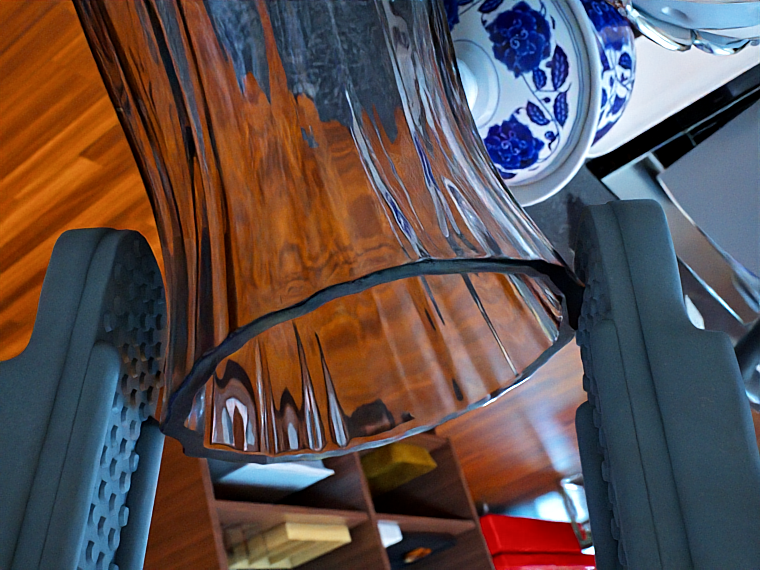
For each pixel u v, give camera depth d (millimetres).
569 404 4092
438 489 3633
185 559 2271
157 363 146
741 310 788
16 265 1961
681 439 103
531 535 5435
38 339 121
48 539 103
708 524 97
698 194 474
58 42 1467
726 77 446
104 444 122
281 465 2743
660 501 100
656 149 503
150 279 144
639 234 122
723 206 465
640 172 521
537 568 5322
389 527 3046
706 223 468
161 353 146
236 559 2684
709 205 469
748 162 464
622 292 118
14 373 117
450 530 3414
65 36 1461
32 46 1459
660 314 114
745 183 462
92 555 114
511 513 5855
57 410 114
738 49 194
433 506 3624
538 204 527
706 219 468
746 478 100
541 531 5587
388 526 3043
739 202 461
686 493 99
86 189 1808
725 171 469
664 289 117
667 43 185
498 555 5027
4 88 1518
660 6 174
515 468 4839
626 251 121
